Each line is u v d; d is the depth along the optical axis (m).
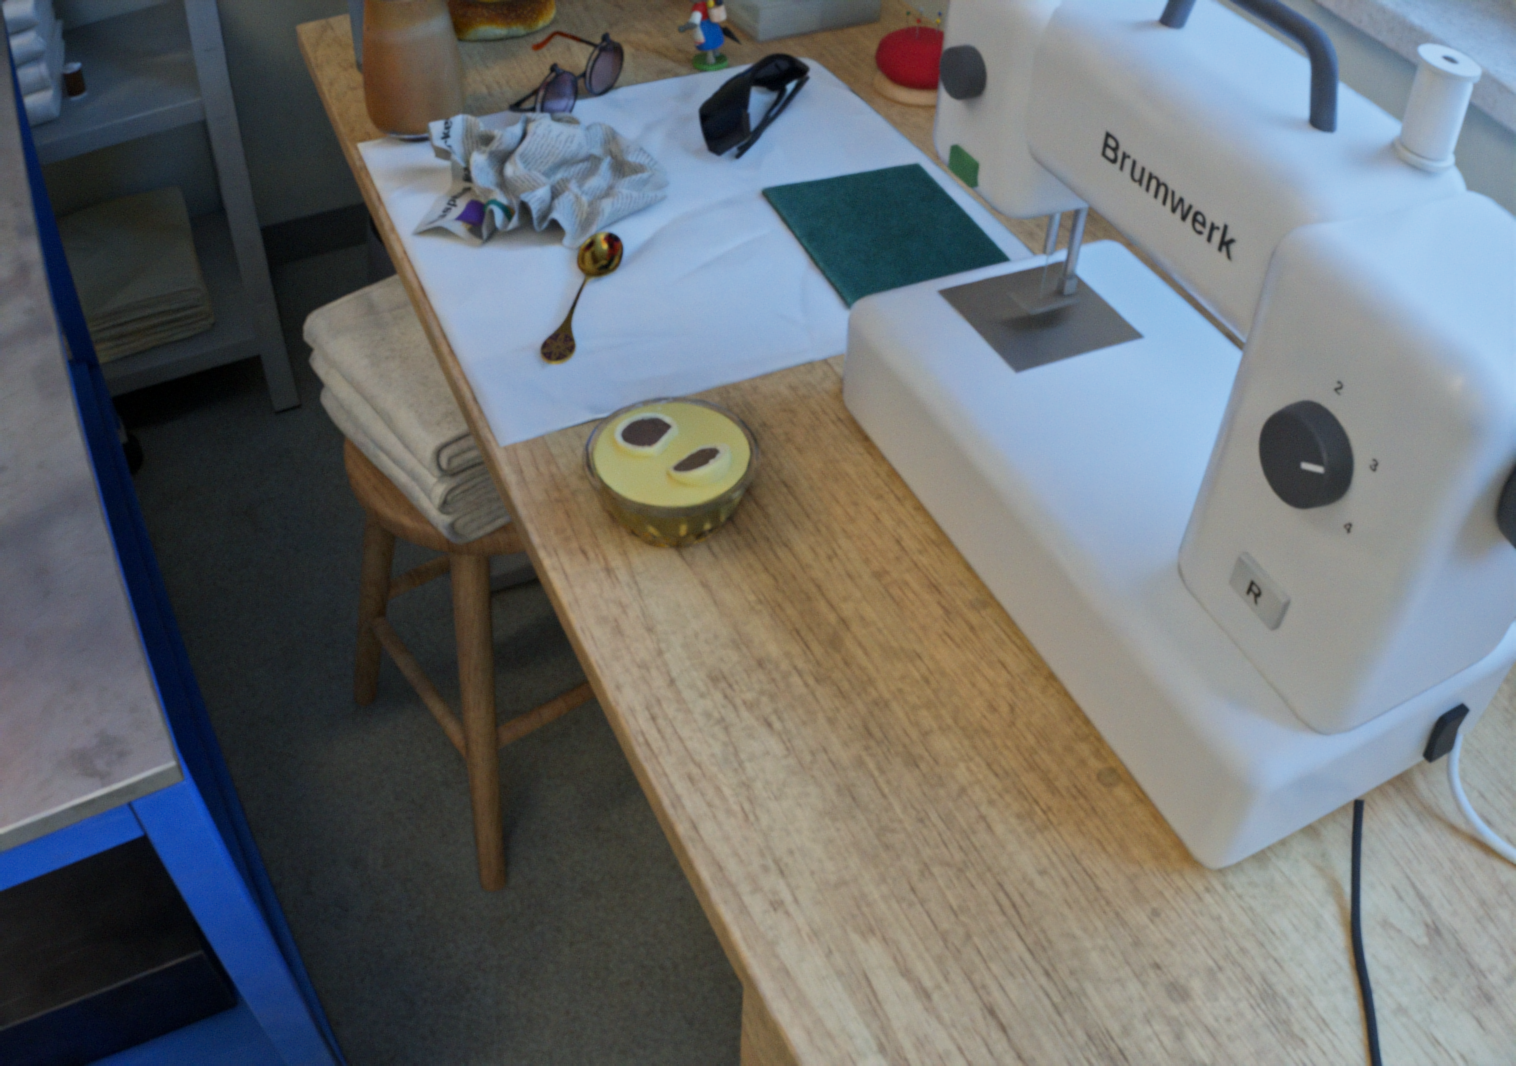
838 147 1.027
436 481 1.084
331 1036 1.062
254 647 1.626
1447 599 0.482
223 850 0.701
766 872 0.580
